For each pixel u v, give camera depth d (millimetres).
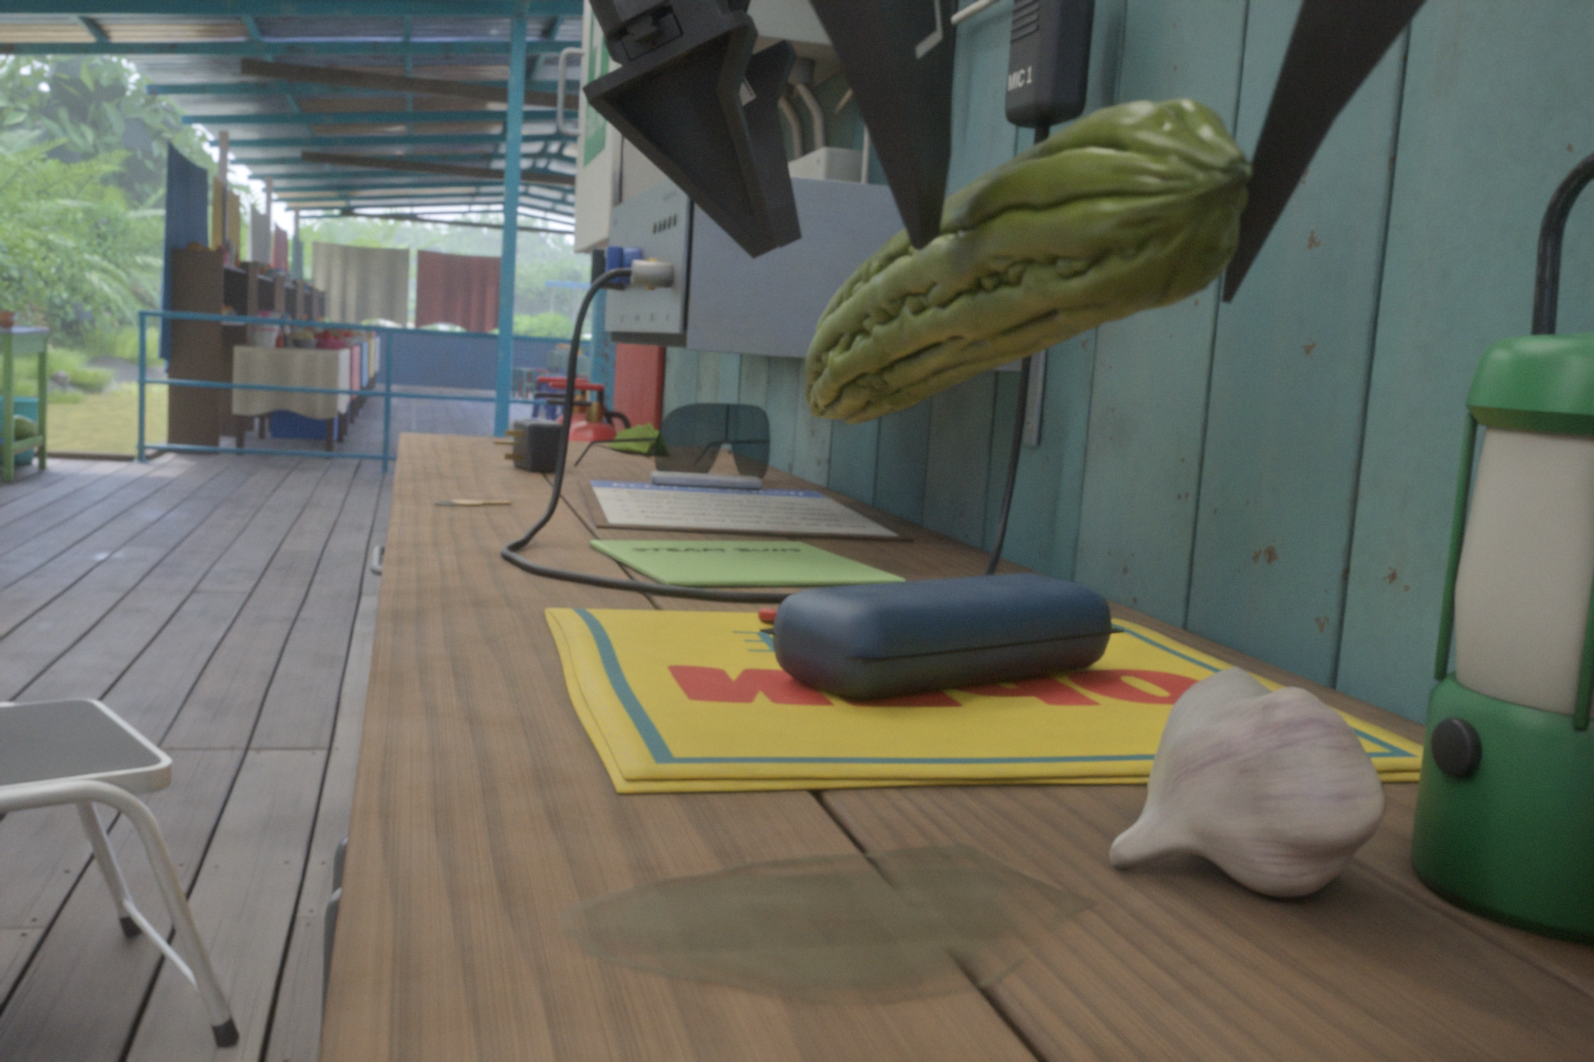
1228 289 242
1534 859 358
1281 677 655
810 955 318
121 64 42346
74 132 41876
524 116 12469
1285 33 699
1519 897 360
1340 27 203
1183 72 792
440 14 8064
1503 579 366
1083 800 448
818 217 908
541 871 358
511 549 861
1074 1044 286
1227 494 735
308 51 9023
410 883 345
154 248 37124
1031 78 858
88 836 2232
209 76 10389
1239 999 311
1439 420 586
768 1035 281
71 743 1953
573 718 503
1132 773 470
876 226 918
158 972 2211
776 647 561
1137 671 629
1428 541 590
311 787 3080
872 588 571
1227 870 373
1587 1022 312
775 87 594
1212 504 748
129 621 4579
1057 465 928
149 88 10267
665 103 513
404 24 8689
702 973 306
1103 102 883
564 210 22508
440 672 557
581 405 2476
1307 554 668
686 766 442
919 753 473
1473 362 569
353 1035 270
